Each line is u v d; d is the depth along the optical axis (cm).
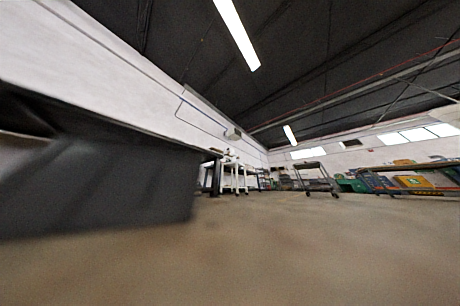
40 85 121.6
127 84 198.6
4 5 123.5
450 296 13.1
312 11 178.1
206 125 345.8
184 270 16.3
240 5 172.7
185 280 14.5
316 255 20.6
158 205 37.6
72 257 18.6
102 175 35.5
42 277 14.5
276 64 254.3
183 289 13.3
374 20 185.4
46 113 74.1
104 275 15.1
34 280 14.1
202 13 181.1
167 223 36.0
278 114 427.2
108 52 194.1
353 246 24.2
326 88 283.5
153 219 35.0
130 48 226.1
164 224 35.5
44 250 20.4
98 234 27.4
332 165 511.6
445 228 37.3
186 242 24.4
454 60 239.1
